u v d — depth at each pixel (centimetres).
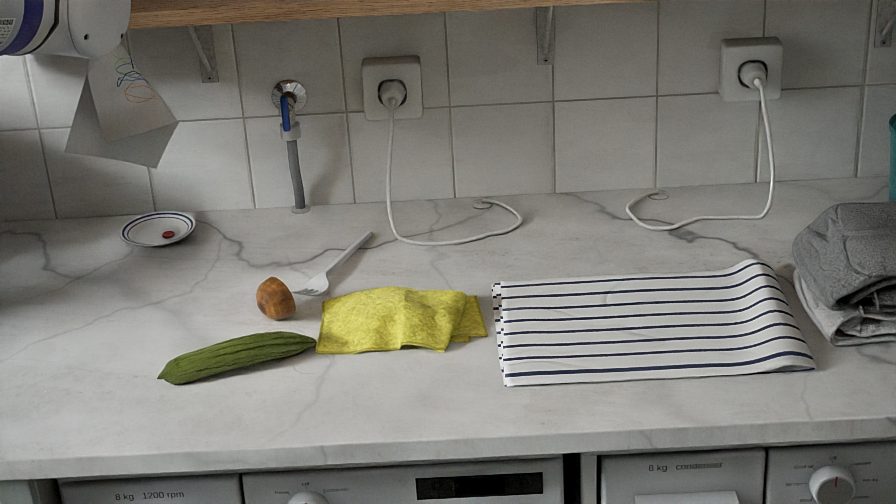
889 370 165.8
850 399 161.0
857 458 167.0
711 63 203.8
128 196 212.6
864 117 208.0
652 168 211.4
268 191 212.5
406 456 159.5
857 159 211.1
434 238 201.6
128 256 201.6
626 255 194.2
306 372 172.1
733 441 159.1
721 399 162.4
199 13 178.7
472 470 167.2
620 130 208.5
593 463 167.9
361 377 170.4
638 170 211.5
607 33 201.5
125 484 167.7
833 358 168.7
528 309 181.1
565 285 186.0
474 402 164.5
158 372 173.8
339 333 179.1
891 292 166.1
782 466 167.4
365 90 201.4
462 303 180.2
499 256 195.8
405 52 202.5
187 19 179.0
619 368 168.2
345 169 210.9
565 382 166.5
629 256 193.9
